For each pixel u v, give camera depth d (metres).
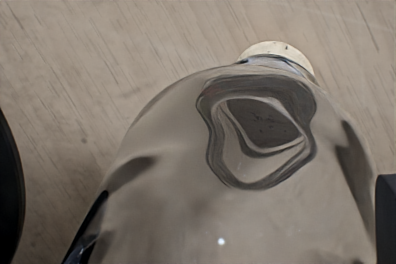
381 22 0.168
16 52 0.184
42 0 0.178
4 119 0.190
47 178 0.198
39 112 0.190
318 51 0.173
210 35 0.175
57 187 0.198
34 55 0.184
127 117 0.187
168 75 0.181
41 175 0.198
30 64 0.185
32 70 0.186
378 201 0.108
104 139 0.191
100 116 0.188
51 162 0.196
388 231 0.104
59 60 0.183
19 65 0.186
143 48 0.179
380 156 0.181
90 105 0.187
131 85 0.183
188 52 0.178
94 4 0.176
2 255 0.204
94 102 0.187
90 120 0.189
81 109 0.188
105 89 0.185
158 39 0.177
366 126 0.179
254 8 0.171
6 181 0.194
